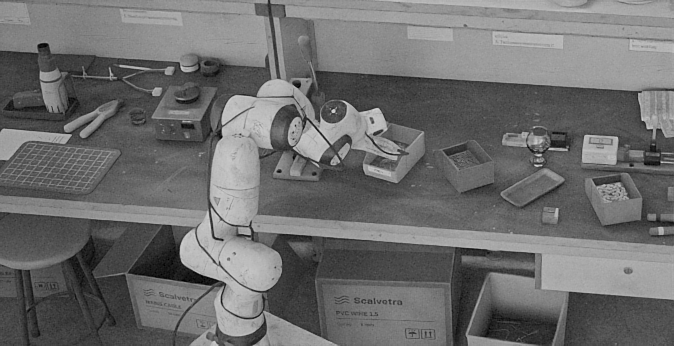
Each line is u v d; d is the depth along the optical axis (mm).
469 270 4445
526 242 3364
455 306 4116
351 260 4019
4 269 4239
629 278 3400
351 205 3454
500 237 3365
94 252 4518
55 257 3720
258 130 2916
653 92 3866
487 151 3664
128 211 3470
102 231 4625
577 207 3447
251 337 3076
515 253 4521
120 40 4057
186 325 4140
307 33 3951
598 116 3814
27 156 3639
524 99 3891
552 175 3551
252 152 2892
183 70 4016
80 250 3976
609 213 3358
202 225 2959
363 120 3395
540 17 3531
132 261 4124
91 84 3964
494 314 4119
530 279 4012
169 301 4094
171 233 4350
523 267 4458
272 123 2906
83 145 3690
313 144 3308
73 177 3556
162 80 3983
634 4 3544
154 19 3996
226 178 2880
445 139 3714
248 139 2903
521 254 4516
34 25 4065
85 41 4076
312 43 3977
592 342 4148
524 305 4073
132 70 4032
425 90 3934
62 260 3738
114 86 3954
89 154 3647
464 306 4291
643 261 3361
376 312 4014
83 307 3888
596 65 3898
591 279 3418
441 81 3977
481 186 3525
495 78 3969
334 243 4088
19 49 4125
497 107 3855
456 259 4106
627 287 3419
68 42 4086
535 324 4084
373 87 3949
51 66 3731
